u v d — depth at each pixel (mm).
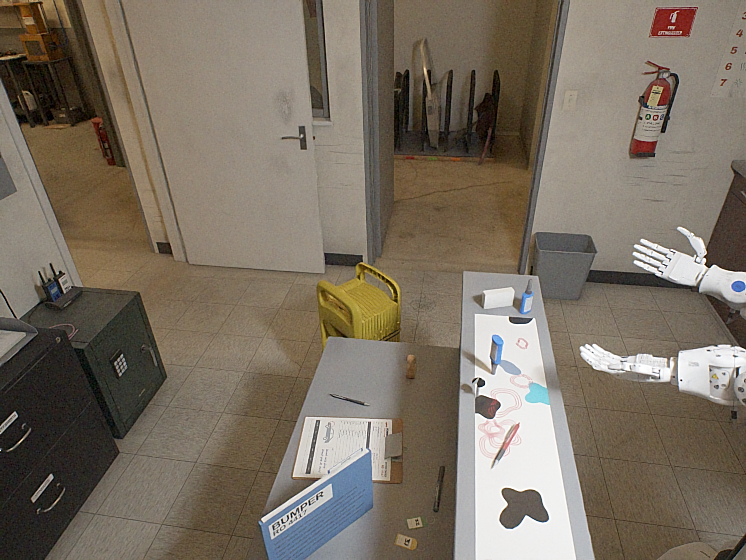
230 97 3090
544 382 1225
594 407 2557
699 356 962
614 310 3237
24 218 2346
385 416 1578
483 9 5682
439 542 1237
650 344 2952
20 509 1839
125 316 2411
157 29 2945
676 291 3399
